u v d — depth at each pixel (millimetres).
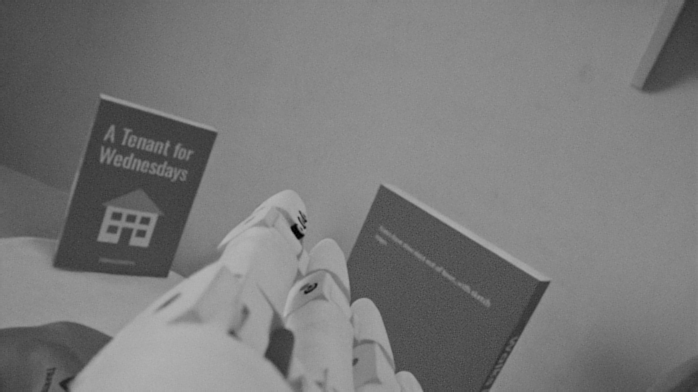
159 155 486
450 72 555
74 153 943
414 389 123
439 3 559
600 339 483
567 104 493
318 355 76
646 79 445
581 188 489
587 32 481
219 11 735
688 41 438
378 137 604
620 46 467
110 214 484
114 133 455
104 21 883
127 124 458
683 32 440
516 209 522
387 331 347
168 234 526
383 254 357
